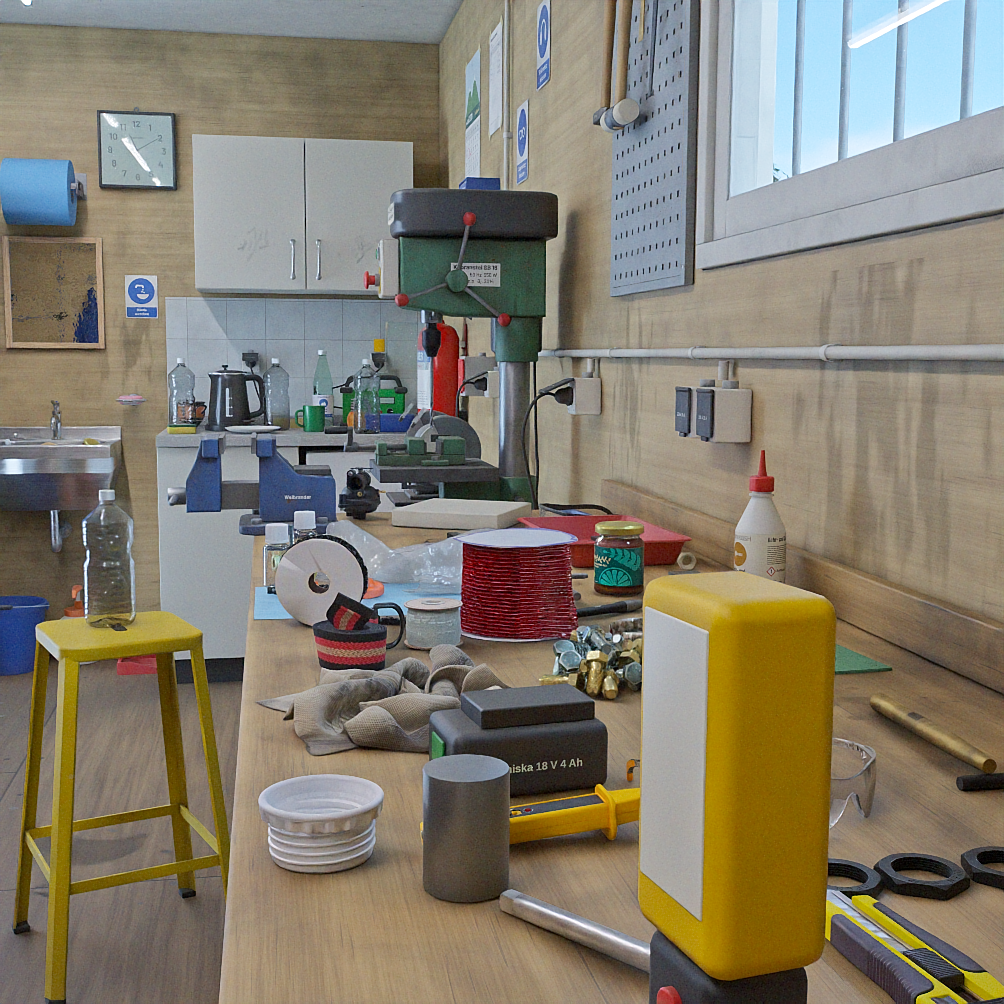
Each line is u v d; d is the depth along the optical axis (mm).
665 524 2150
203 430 4759
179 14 4624
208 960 2517
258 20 4702
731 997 415
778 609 400
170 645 2426
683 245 2079
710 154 1982
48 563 5001
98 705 4332
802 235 1627
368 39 4976
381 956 654
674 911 428
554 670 1210
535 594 1378
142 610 5086
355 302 5089
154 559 5072
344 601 1236
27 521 4969
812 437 1638
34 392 4920
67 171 4626
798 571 1611
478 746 873
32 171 4599
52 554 5000
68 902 2340
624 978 632
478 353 4221
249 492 2205
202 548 4526
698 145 2012
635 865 772
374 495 2376
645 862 446
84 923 2677
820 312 1608
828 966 646
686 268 2078
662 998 437
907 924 657
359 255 4765
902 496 1407
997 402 1221
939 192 1295
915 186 1371
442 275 2804
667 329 2224
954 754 948
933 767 960
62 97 4819
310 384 5093
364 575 1449
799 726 405
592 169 2717
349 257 4759
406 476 2759
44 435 4930
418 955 655
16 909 2618
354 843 763
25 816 2603
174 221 4942
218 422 4717
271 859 778
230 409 4714
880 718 1089
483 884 718
